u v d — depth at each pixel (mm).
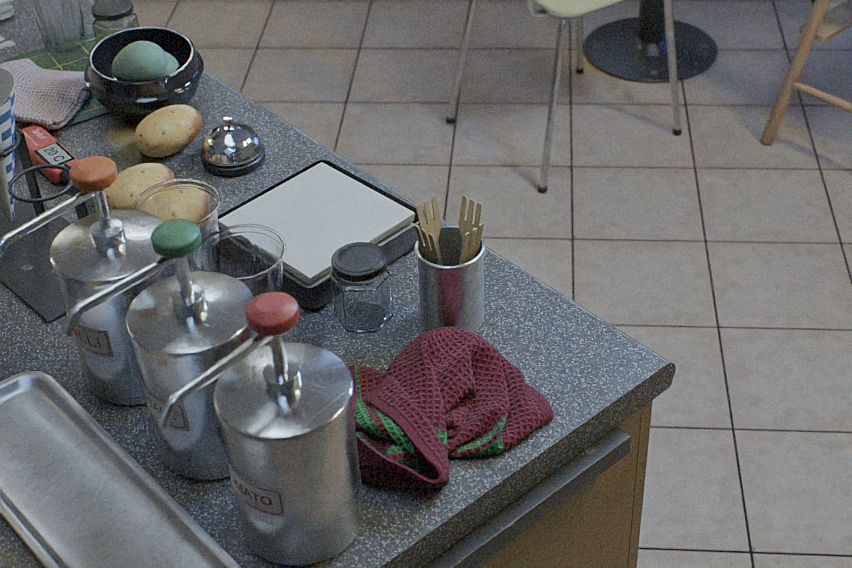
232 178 1680
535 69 3631
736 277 2873
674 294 2835
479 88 3562
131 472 1266
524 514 1275
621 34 3747
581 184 3180
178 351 1159
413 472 1211
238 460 1112
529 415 1297
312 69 3682
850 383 2595
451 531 1230
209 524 1222
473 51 3727
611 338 1406
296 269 1453
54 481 1271
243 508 1159
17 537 1219
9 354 1425
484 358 1347
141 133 1690
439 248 1409
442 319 1402
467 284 1375
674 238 2993
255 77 3659
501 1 3966
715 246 2964
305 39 3825
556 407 1326
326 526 1154
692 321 2762
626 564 1546
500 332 1421
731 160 3236
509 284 1486
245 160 1673
